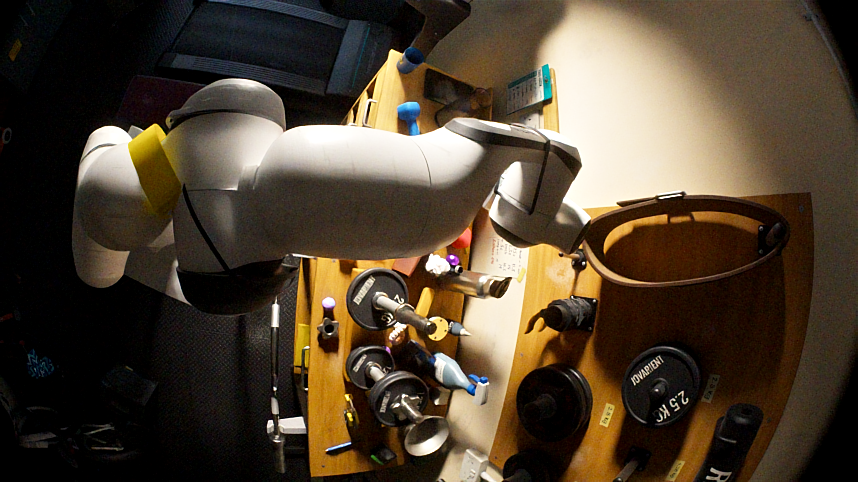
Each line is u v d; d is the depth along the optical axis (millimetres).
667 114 457
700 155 388
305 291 1402
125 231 143
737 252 295
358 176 173
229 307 190
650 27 460
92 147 205
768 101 212
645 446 350
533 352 705
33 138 495
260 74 1261
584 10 654
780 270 200
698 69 364
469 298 1016
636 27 500
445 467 910
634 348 461
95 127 840
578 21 681
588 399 490
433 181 212
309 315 1405
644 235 493
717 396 257
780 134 200
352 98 1472
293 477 1346
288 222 162
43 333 529
